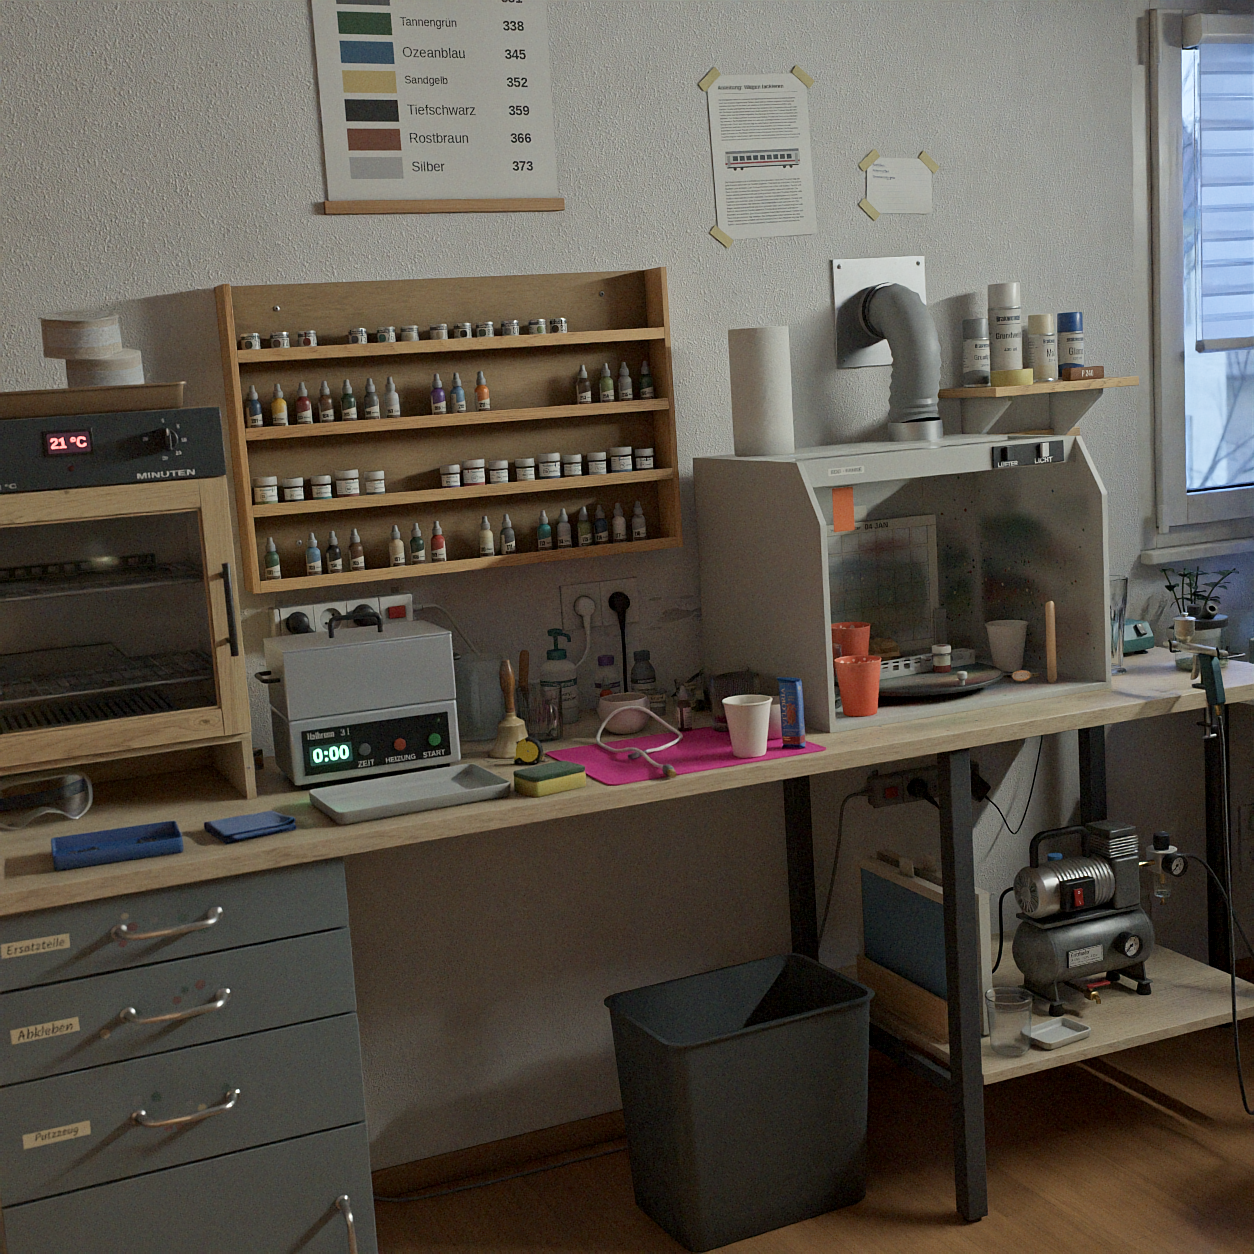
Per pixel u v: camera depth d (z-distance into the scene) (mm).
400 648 2757
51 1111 2350
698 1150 2914
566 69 3133
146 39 2843
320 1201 2518
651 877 3384
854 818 3556
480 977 3262
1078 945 3197
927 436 3333
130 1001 2376
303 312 2985
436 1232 3085
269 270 2962
